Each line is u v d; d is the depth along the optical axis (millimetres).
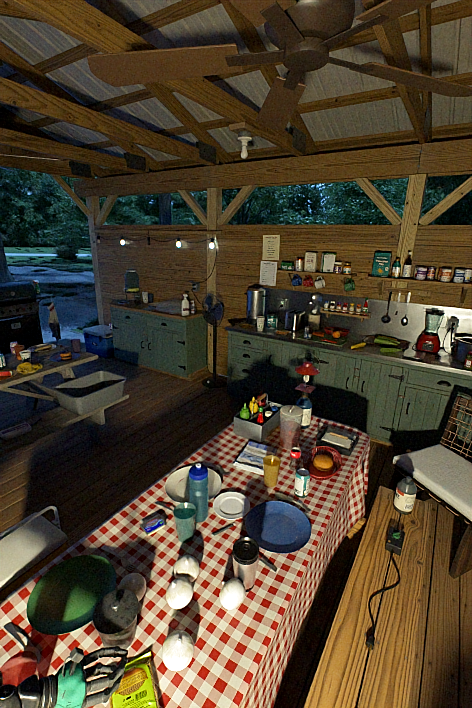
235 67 975
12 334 5130
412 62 2557
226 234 4221
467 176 9901
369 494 2623
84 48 2996
